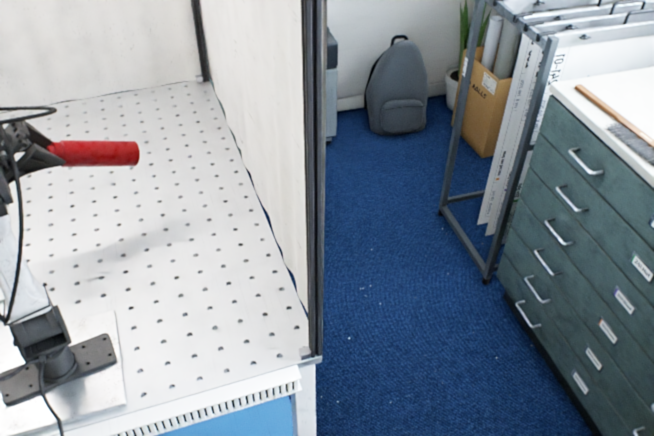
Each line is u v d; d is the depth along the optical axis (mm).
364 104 3064
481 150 2836
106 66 1746
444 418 1863
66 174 1515
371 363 2009
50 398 1038
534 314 1932
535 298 1910
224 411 1079
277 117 1032
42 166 1147
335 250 2396
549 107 1645
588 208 1565
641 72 1664
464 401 1906
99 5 1628
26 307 963
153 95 1795
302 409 1249
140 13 1674
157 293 1231
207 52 1802
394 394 1924
